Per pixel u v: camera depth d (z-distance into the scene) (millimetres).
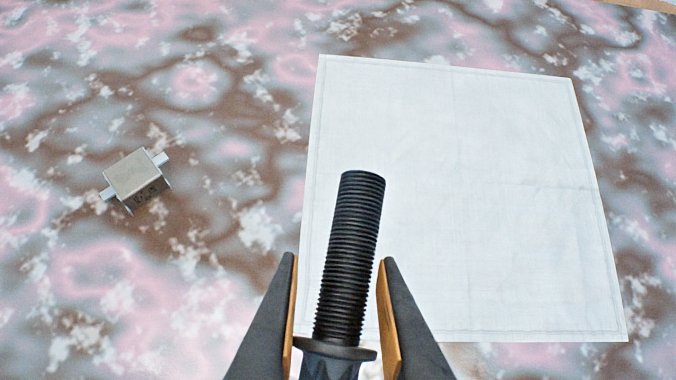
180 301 423
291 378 397
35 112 514
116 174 449
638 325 427
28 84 533
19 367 387
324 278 137
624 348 417
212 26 585
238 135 509
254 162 494
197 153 497
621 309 434
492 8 623
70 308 414
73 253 439
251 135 510
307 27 589
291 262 137
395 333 113
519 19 616
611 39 610
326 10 605
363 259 136
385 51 575
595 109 549
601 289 443
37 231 448
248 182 483
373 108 532
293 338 131
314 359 127
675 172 512
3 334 399
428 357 104
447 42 588
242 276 437
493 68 571
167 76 544
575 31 612
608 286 444
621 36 615
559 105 548
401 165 499
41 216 455
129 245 446
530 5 631
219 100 530
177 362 398
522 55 584
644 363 410
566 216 479
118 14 591
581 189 495
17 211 456
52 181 474
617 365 409
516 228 470
